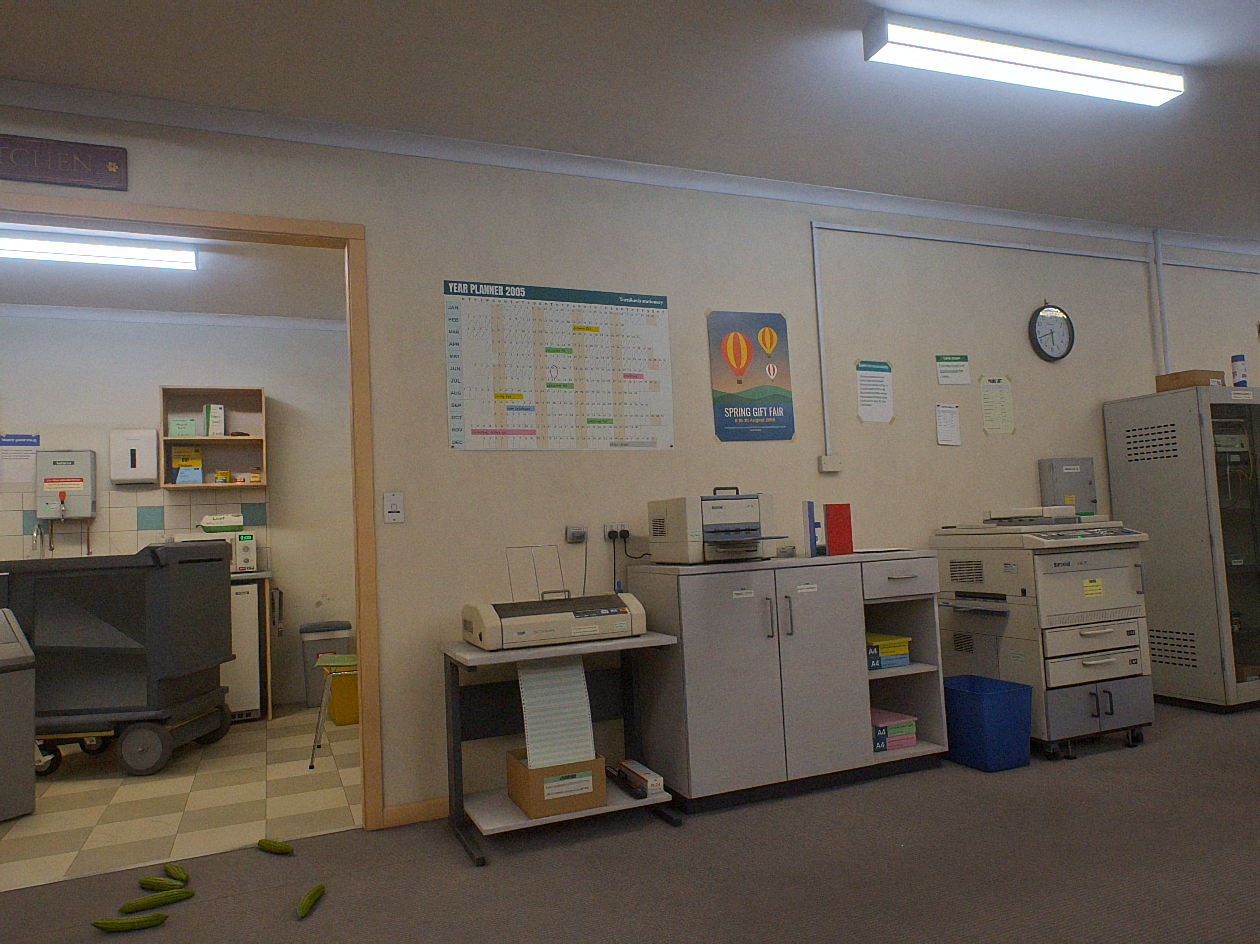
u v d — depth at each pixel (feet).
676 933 7.364
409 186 11.222
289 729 16.425
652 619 11.090
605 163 12.193
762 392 13.043
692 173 12.708
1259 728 13.053
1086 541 12.029
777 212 13.412
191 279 16.586
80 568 13.679
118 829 10.973
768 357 13.144
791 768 10.733
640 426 12.221
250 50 9.093
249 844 10.116
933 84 10.529
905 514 13.929
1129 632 12.422
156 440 18.277
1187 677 14.445
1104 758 11.868
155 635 13.703
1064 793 10.491
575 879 8.615
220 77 9.582
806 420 13.330
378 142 11.064
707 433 12.643
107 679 13.674
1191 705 14.463
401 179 11.188
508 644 9.577
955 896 7.815
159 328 18.789
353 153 10.978
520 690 9.852
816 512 13.273
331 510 19.865
